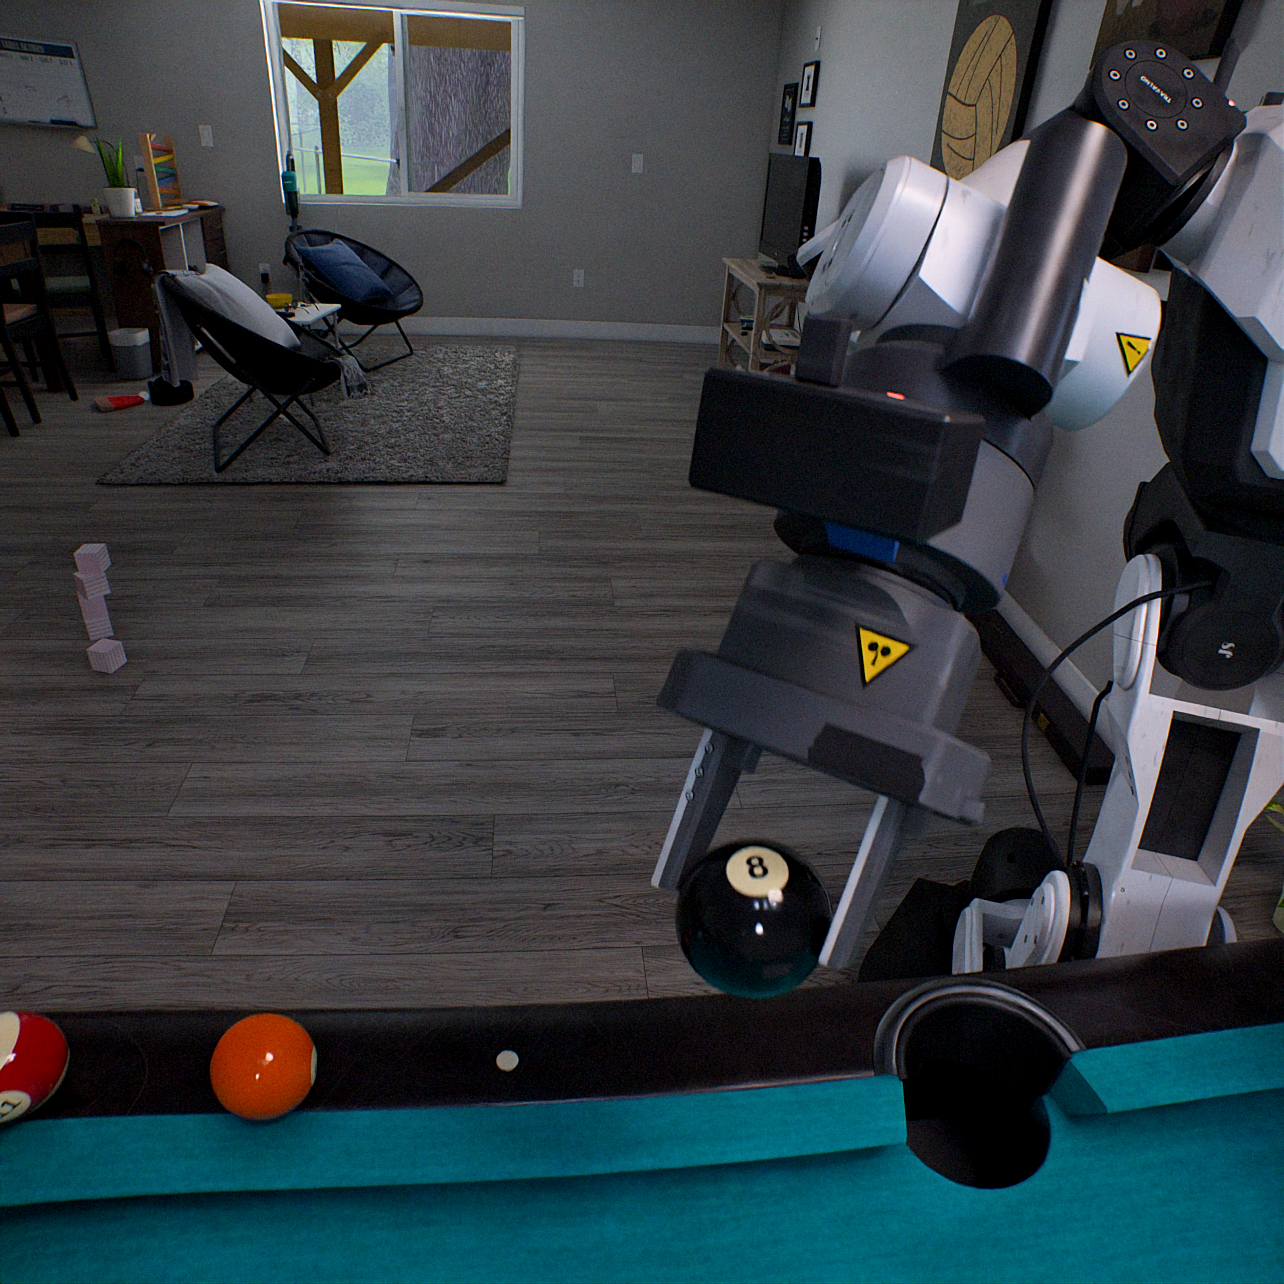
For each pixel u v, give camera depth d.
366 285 4.647
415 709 2.111
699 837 0.320
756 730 0.297
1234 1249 0.461
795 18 4.678
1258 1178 0.497
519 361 5.149
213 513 3.013
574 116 5.077
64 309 5.241
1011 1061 0.564
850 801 1.941
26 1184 0.409
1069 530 2.317
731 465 0.227
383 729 2.034
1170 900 0.785
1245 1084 0.509
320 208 5.160
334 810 1.787
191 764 1.865
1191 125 0.584
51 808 1.704
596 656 2.379
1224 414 0.658
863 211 0.316
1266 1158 0.508
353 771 1.897
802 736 0.290
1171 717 0.769
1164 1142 0.514
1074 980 0.576
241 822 1.729
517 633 2.451
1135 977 0.580
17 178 4.829
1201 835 0.818
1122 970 0.586
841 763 0.283
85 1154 0.423
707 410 0.226
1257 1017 0.553
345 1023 0.511
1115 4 1.956
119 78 4.641
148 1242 0.425
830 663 0.295
